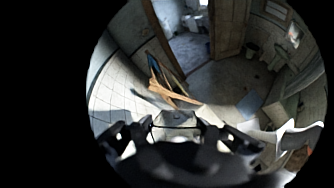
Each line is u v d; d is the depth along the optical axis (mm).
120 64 245
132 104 293
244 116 1129
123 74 280
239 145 53
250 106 1188
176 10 1629
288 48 659
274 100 825
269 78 1416
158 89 288
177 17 2067
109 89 110
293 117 517
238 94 1316
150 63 378
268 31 854
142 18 196
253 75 1473
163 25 1810
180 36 2740
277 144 258
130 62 434
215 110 1233
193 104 1304
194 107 1280
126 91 275
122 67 274
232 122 1123
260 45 1410
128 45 302
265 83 1366
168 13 1553
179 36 2763
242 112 1162
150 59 414
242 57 1740
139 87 483
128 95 285
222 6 491
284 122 665
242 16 695
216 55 1520
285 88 678
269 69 1495
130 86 344
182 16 2076
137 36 326
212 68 1612
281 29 476
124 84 271
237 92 1334
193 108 1274
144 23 269
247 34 1474
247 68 1566
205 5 2037
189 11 1950
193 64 1714
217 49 1364
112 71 144
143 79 644
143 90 536
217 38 1100
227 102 1273
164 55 812
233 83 1419
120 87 219
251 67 1576
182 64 1755
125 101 233
